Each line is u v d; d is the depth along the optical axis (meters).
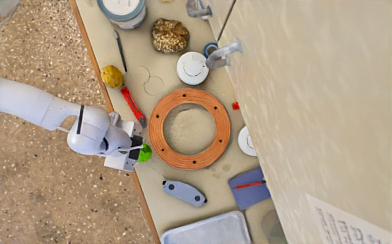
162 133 1.171
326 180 0.376
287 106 0.418
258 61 0.471
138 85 1.195
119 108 1.190
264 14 0.385
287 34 0.342
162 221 1.187
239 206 1.187
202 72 1.170
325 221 0.426
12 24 2.023
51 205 2.008
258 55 0.462
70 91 2.029
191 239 1.187
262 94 0.510
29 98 0.765
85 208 2.015
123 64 1.187
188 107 1.200
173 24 1.175
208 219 1.172
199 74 1.169
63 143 2.020
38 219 2.004
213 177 1.198
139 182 1.190
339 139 0.309
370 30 0.213
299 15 0.302
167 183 1.172
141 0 1.070
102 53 1.192
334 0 0.241
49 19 2.033
